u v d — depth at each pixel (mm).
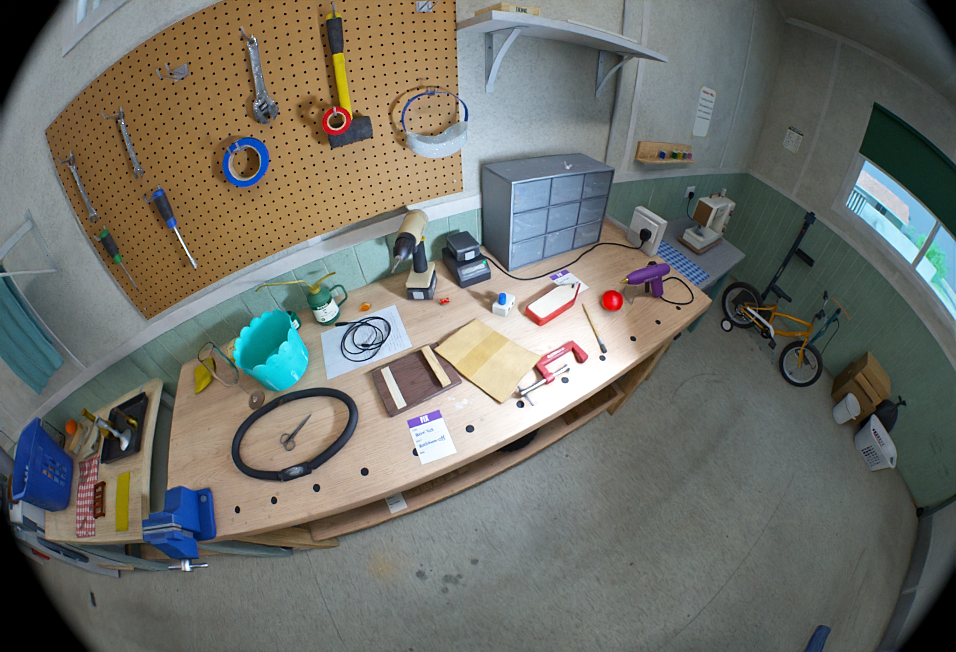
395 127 592
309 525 830
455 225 904
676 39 693
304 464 471
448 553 990
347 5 327
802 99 993
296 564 830
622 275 908
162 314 497
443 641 670
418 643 650
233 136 389
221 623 417
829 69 624
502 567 946
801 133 1158
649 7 559
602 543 996
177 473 376
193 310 562
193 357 634
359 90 486
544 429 1201
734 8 595
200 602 446
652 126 987
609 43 500
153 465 409
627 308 803
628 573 867
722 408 1424
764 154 1575
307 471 462
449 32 471
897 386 726
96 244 245
